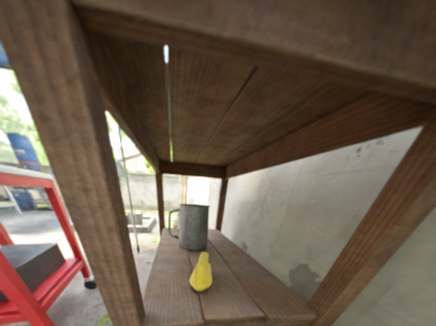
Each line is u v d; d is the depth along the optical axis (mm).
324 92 264
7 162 3952
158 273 476
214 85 265
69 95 112
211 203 1890
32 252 571
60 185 141
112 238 175
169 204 5054
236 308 347
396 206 218
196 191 3091
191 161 874
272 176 720
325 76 141
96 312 739
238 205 1105
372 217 244
